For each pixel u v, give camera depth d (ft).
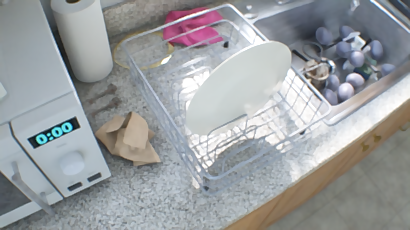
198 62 2.919
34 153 1.584
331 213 5.206
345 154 3.434
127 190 2.212
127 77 2.781
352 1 2.973
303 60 3.841
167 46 3.015
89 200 2.148
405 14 3.589
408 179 5.600
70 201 2.131
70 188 2.009
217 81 1.833
